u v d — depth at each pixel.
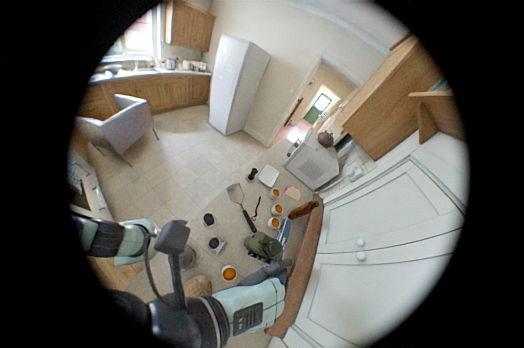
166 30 0.702
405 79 0.194
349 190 0.529
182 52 1.258
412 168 0.242
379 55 0.626
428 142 0.197
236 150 1.968
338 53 0.864
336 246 0.376
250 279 0.107
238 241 0.409
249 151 2.112
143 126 0.890
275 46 1.123
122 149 0.676
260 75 1.450
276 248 0.269
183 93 1.689
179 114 1.829
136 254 0.226
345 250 0.324
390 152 0.384
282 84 1.497
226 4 0.757
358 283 0.195
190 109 2.086
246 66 1.096
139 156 1.006
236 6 0.771
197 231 0.357
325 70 2.534
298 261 0.389
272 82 1.541
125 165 0.839
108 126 0.448
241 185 0.586
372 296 0.136
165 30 0.703
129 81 0.710
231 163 1.741
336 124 0.669
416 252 0.117
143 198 0.822
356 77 0.938
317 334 0.136
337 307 0.179
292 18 0.757
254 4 0.712
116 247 0.140
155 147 1.208
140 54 0.751
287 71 1.327
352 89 2.488
